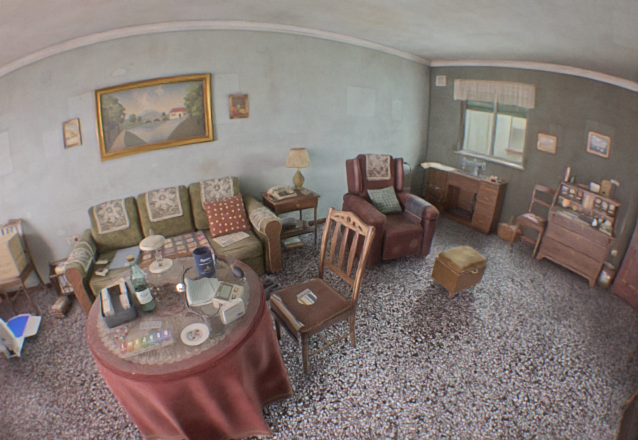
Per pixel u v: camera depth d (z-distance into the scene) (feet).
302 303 4.868
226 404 2.904
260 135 9.280
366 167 9.422
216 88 7.836
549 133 7.770
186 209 7.616
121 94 6.221
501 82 8.977
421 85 12.514
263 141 9.424
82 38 4.556
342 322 6.330
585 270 6.216
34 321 4.498
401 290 7.432
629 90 3.440
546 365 3.901
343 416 3.917
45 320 4.990
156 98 6.903
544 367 3.875
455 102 11.788
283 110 9.365
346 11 6.526
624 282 4.633
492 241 10.029
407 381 4.526
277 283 7.615
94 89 5.584
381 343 5.598
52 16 2.607
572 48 4.096
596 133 5.631
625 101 3.831
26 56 3.479
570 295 5.890
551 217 6.952
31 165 5.095
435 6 5.174
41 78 4.323
